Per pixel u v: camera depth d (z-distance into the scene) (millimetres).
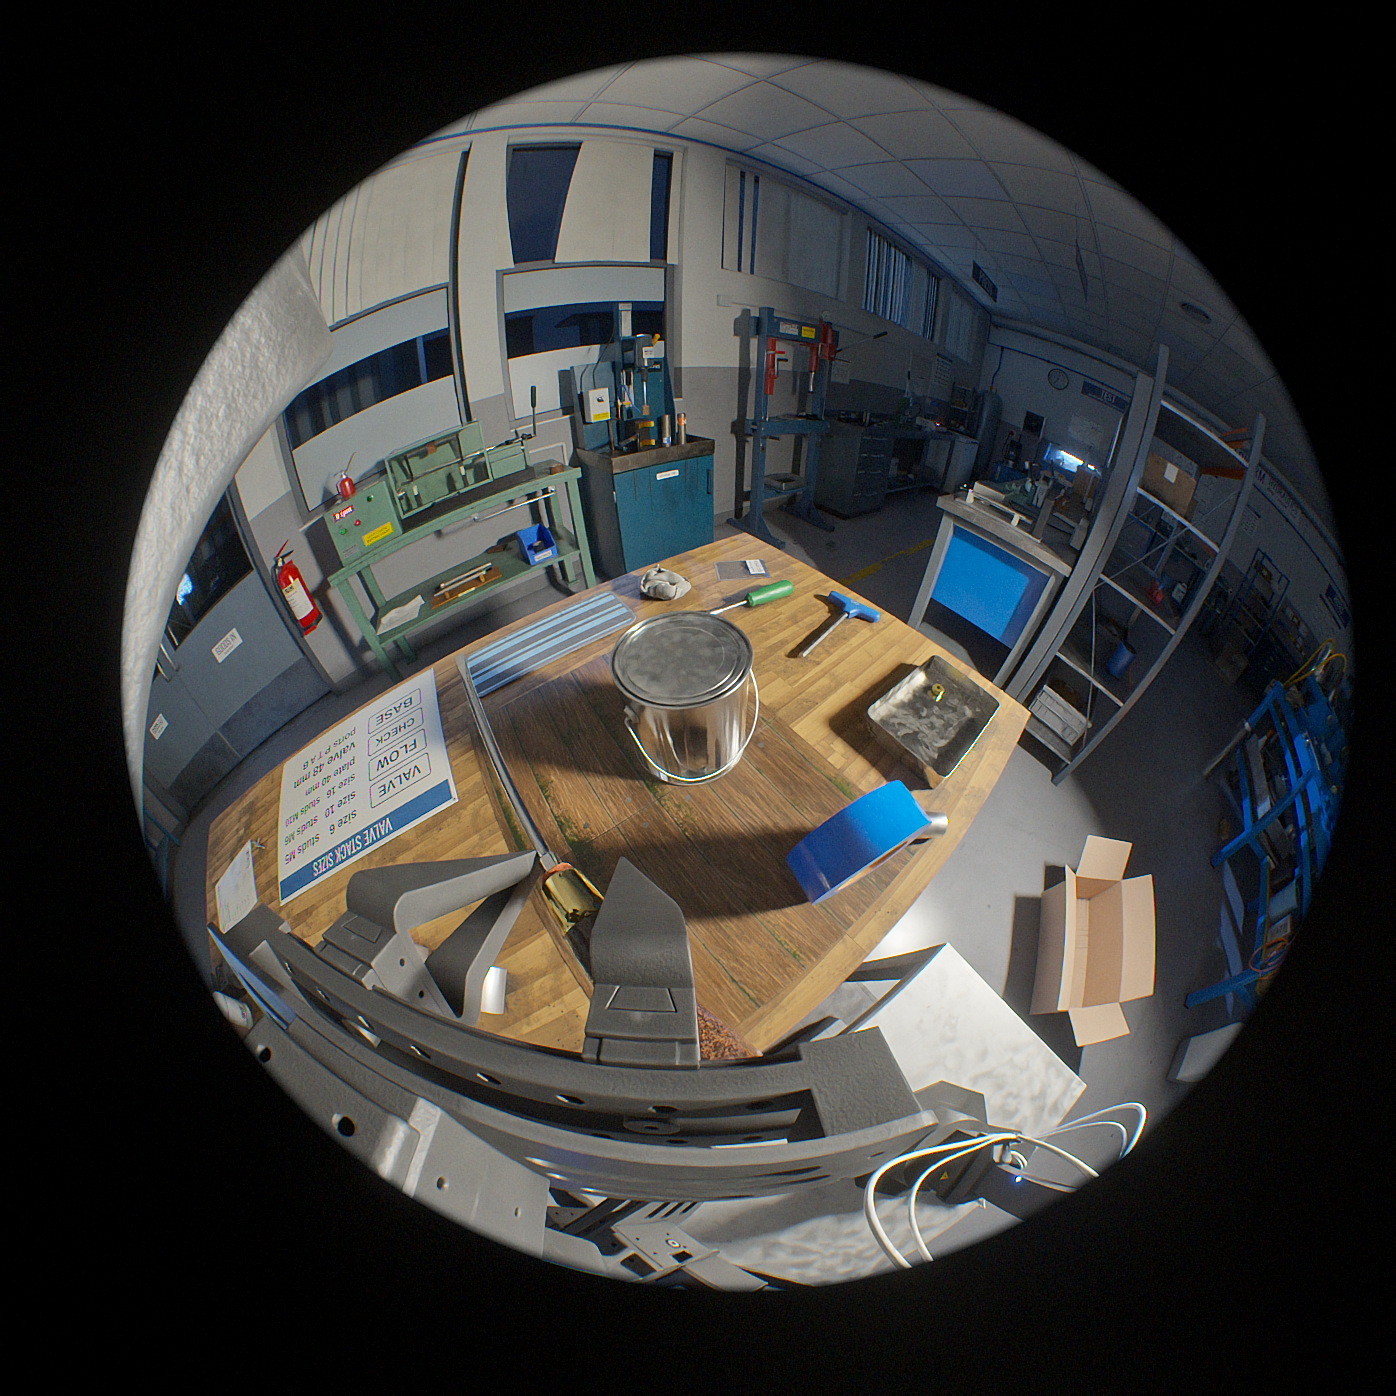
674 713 334
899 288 2394
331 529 859
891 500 3809
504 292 1045
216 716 721
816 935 309
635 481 1731
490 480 1299
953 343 3387
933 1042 303
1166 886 798
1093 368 2585
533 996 240
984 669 1578
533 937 285
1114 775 1309
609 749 458
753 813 406
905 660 596
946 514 1302
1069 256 804
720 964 288
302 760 361
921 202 1052
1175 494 548
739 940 306
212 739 690
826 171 929
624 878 99
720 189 1025
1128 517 3108
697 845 377
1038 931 872
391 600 1507
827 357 1998
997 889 1024
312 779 343
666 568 777
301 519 948
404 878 60
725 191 1071
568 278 1195
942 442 3940
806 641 620
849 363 2686
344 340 590
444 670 545
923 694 540
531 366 1467
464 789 395
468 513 1262
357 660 1538
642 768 442
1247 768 753
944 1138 147
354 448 1026
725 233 1358
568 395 1731
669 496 1917
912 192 947
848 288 2091
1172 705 1662
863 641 626
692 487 1975
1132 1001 491
